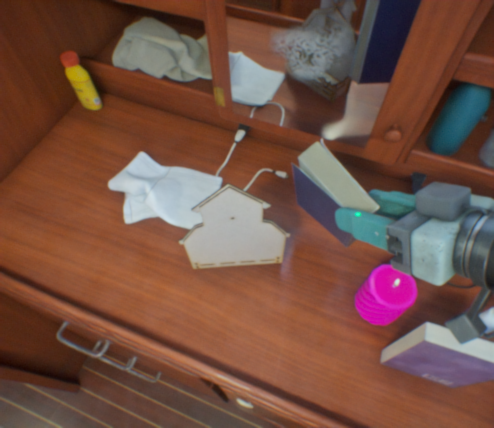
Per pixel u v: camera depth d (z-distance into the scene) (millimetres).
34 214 709
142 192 704
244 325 593
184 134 821
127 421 1214
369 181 748
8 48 677
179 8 619
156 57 860
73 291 626
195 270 645
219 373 532
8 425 1213
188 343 579
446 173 692
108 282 634
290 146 795
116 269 647
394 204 402
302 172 432
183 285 630
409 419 522
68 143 807
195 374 590
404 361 509
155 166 752
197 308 609
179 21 953
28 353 1003
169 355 547
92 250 667
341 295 620
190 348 575
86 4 811
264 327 592
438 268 303
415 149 681
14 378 933
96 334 650
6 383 1278
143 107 867
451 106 635
